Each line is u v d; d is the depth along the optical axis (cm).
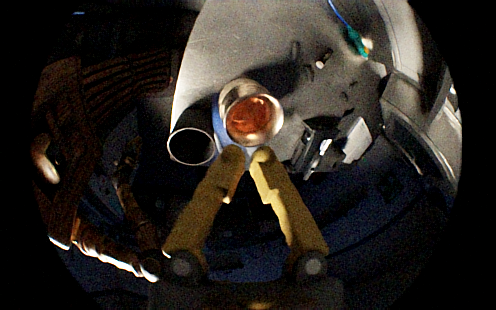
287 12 13.6
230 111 15.5
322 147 35.9
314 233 5.2
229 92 17.6
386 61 15.7
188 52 16.0
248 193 242.2
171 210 143.9
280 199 7.3
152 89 59.3
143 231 17.7
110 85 23.8
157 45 53.5
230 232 154.8
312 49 19.5
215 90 22.0
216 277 123.8
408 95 13.2
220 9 12.0
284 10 13.3
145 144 114.1
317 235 5.1
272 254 188.7
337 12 11.4
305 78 24.2
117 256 9.2
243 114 26.3
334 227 168.6
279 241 218.2
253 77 22.1
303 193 263.7
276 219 203.4
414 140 27.1
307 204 245.5
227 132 17.3
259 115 25.7
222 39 16.0
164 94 79.3
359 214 133.0
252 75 21.8
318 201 221.8
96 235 9.2
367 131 48.3
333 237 161.3
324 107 31.2
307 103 29.0
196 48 15.9
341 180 185.8
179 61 63.7
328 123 34.5
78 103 9.3
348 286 67.5
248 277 137.9
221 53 17.7
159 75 59.1
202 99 22.5
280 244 212.3
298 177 257.2
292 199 7.2
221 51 17.5
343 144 47.7
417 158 23.9
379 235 81.4
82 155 12.3
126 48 43.0
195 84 20.2
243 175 195.1
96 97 16.9
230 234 152.2
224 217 227.3
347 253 118.7
